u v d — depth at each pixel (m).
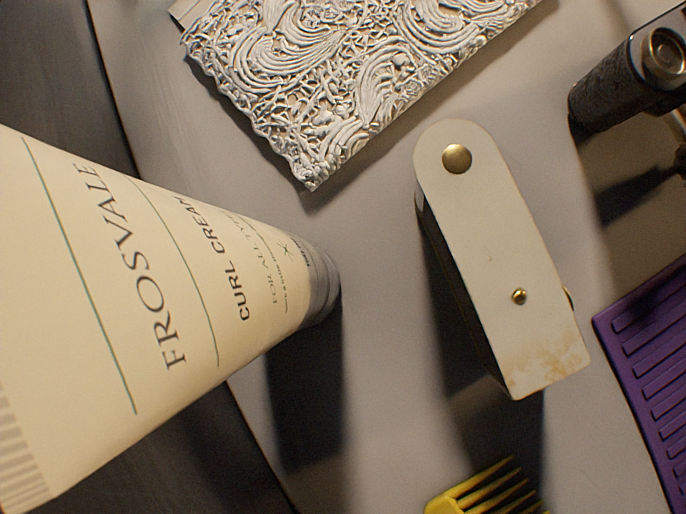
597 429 0.169
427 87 0.186
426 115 0.192
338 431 0.187
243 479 0.167
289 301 0.118
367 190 0.193
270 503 0.175
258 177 0.202
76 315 0.051
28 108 0.142
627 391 0.165
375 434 0.184
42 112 0.151
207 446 0.157
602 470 0.166
